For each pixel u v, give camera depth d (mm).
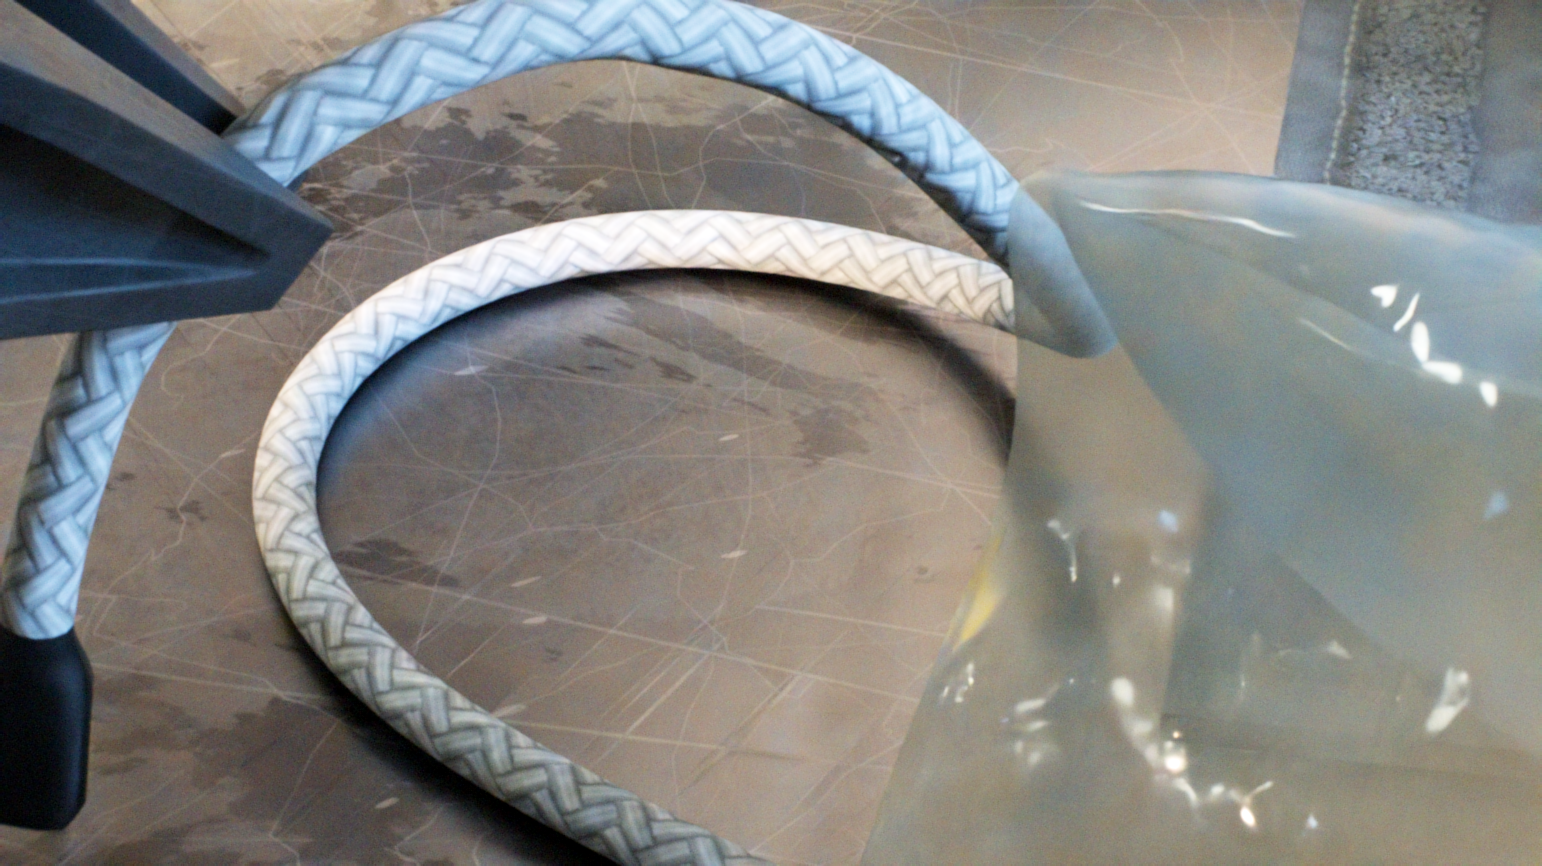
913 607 447
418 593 451
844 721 431
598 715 433
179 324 497
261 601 451
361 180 524
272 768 427
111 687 439
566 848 416
